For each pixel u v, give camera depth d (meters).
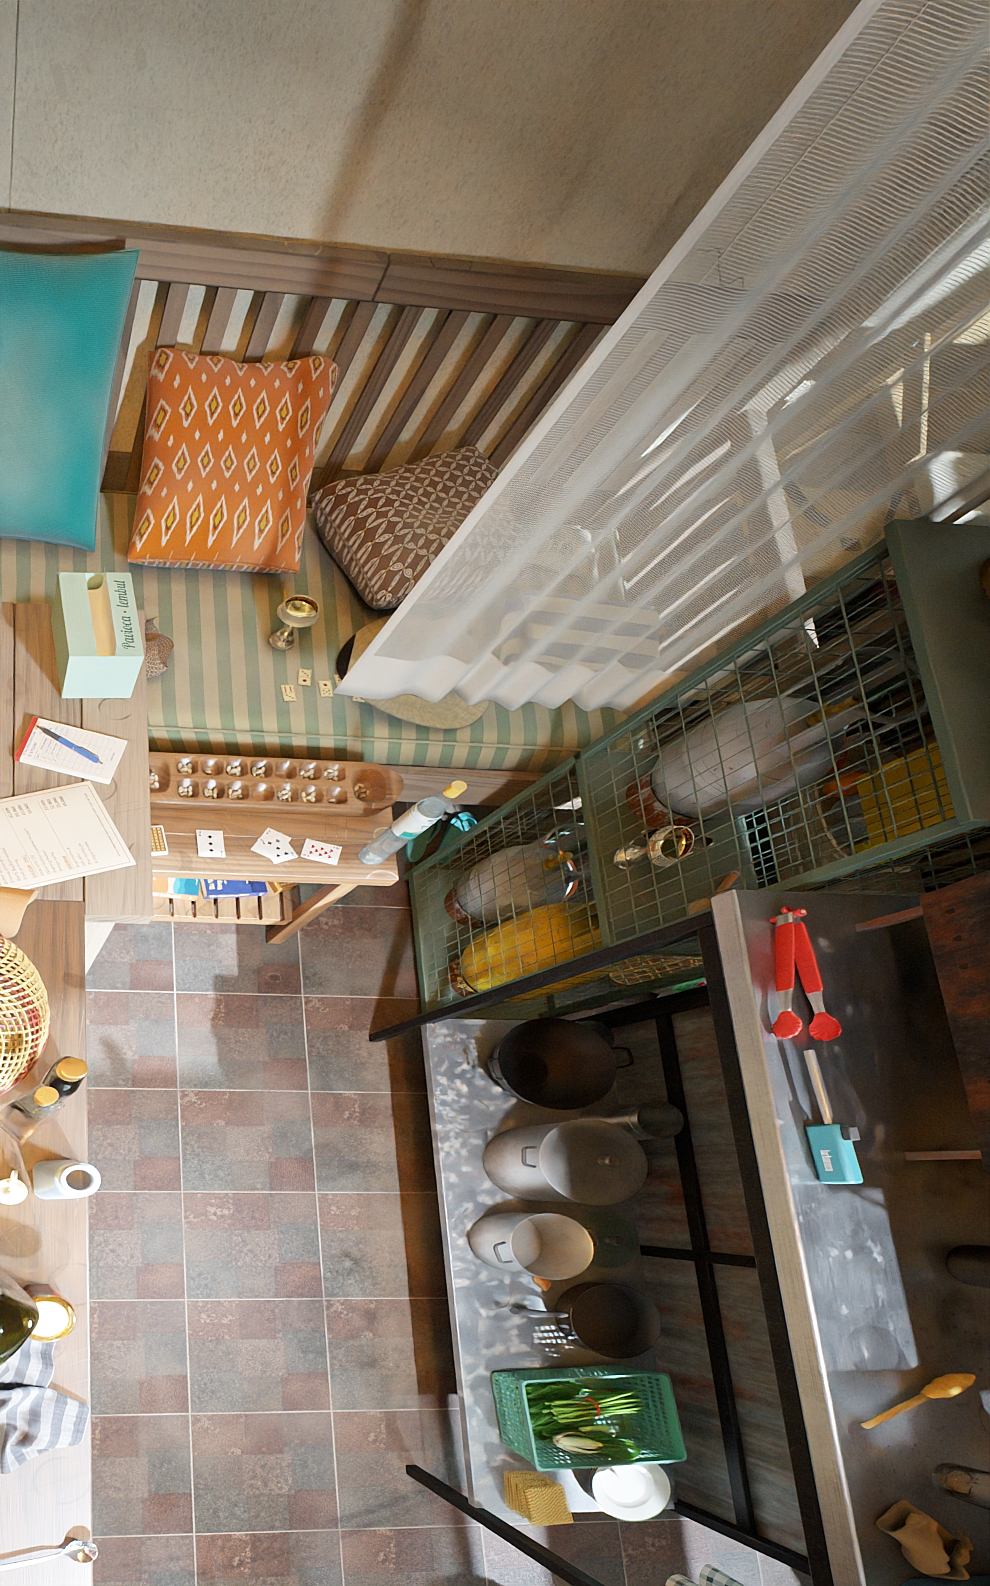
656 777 1.159
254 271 1.058
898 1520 0.735
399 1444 1.512
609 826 1.222
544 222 1.038
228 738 1.341
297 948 1.701
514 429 1.284
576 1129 1.285
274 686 1.325
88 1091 1.601
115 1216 1.555
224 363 1.138
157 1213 1.563
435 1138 1.439
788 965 0.824
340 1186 1.604
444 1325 1.564
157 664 1.270
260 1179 1.593
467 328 1.167
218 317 1.120
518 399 1.273
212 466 1.191
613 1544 1.507
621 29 0.864
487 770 1.430
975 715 0.768
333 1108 1.635
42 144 0.963
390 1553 1.471
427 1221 1.604
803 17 0.854
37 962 0.737
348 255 1.043
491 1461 1.324
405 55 0.885
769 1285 0.830
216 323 1.128
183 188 1.004
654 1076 1.430
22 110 0.932
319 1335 1.541
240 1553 1.450
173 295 1.092
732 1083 0.874
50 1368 0.647
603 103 0.923
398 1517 1.485
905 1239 0.795
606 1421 1.350
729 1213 1.287
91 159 0.976
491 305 1.097
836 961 0.853
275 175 0.991
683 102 0.922
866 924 0.853
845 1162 0.774
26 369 1.076
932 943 0.794
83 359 1.064
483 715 1.347
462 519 1.234
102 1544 1.434
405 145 0.962
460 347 1.194
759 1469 1.231
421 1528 1.484
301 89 0.913
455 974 1.643
